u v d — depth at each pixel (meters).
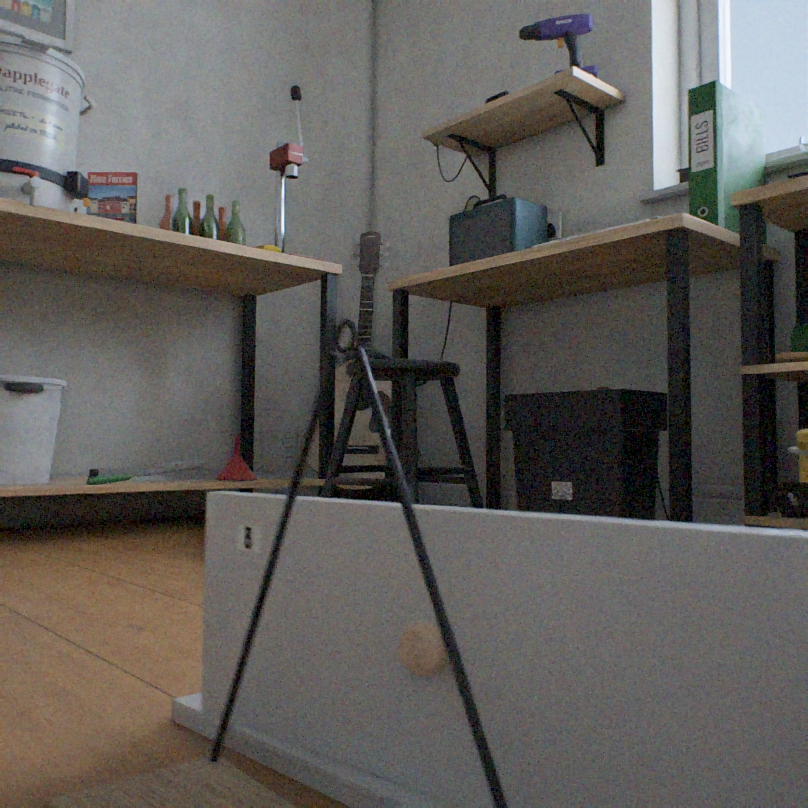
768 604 0.384
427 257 2.987
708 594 0.403
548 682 0.460
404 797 0.509
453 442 2.842
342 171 3.154
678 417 1.667
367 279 2.871
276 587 0.617
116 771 0.590
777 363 1.689
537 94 2.317
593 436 1.685
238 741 0.628
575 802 0.445
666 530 0.419
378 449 2.670
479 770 0.487
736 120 1.901
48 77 1.891
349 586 0.566
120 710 0.724
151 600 1.230
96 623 1.072
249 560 0.640
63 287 2.415
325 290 2.417
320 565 0.586
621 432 1.647
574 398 1.717
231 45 2.838
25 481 1.944
